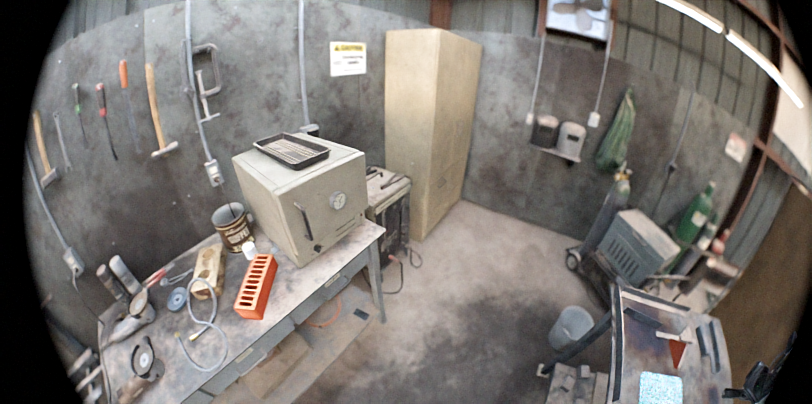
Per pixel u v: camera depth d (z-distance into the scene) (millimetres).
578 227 2178
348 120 1459
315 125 1193
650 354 431
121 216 378
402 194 1588
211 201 799
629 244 1268
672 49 1043
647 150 1474
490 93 2135
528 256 2077
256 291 582
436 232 2345
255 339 494
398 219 1652
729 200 942
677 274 1394
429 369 1176
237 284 645
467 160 2609
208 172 727
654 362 397
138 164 436
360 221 1004
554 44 1595
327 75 1180
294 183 621
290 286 694
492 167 2477
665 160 1382
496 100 2135
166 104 491
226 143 804
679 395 232
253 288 606
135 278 432
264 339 568
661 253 989
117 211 359
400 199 1586
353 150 850
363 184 893
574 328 1299
